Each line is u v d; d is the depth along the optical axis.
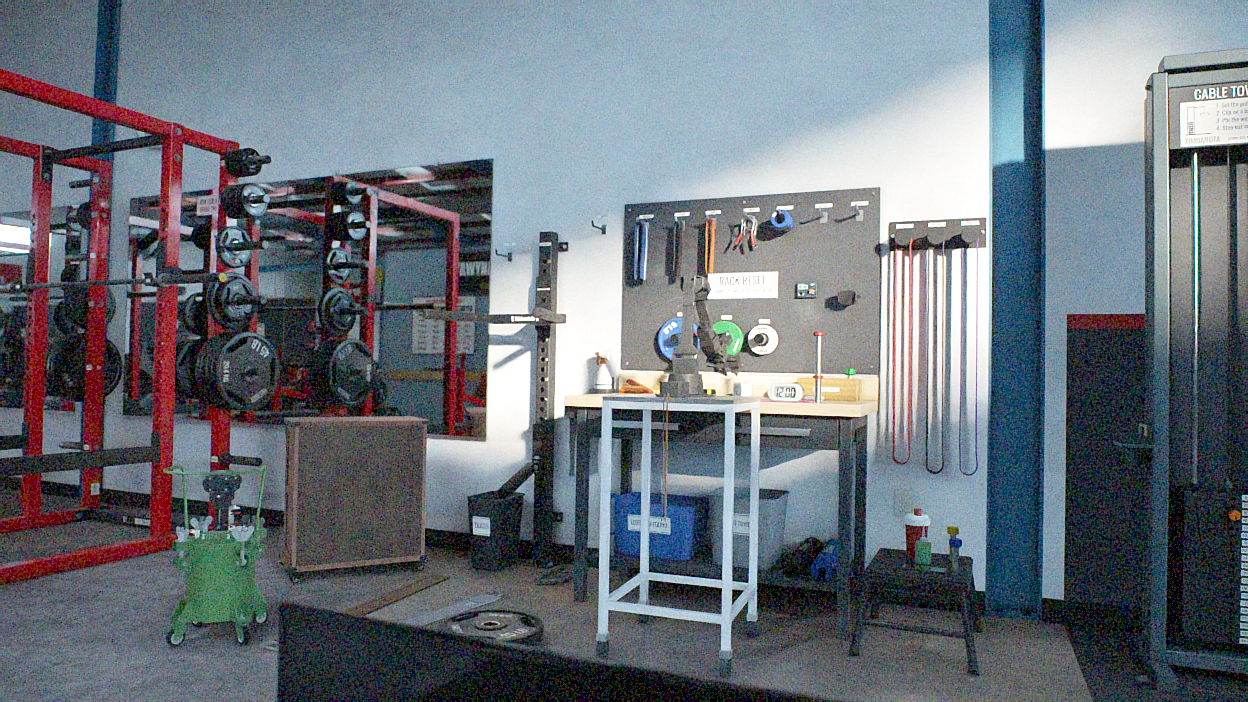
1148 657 2.714
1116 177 3.233
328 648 1.290
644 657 2.821
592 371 4.148
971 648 2.710
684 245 3.951
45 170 4.738
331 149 4.896
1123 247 3.216
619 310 4.098
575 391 4.184
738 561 3.377
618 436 3.441
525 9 4.373
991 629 3.185
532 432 4.279
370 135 4.777
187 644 2.834
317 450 3.713
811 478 3.689
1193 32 3.135
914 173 3.547
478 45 4.489
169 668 2.603
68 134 5.947
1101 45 3.265
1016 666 2.774
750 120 3.852
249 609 2.934
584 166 4.201
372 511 3.834
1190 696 2.508
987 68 3.438
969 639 2.716
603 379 4.021
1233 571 2.614
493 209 4.416
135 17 5.680
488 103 4.450
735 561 3.382
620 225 4.109
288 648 1.324
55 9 6.068
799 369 3.710
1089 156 3.274
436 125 4.587
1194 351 2.711
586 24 4.221
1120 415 3.204
